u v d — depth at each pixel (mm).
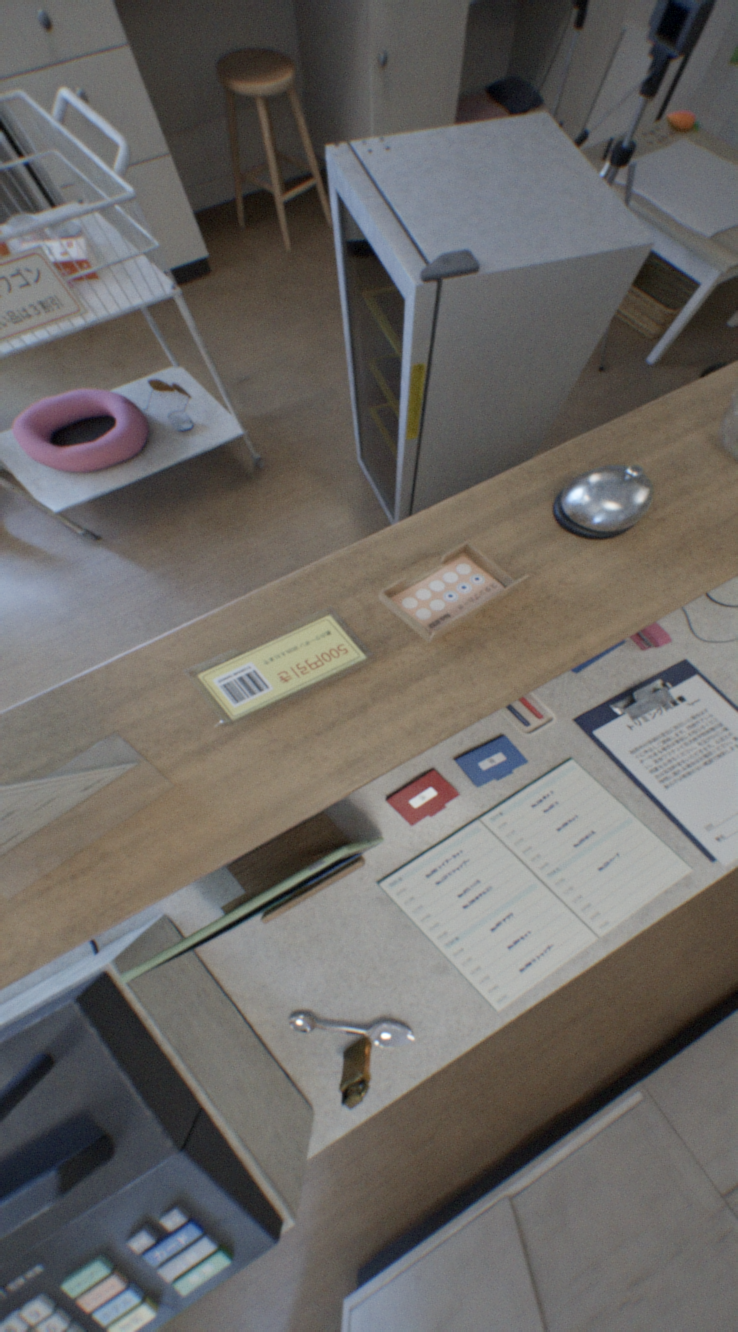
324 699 320
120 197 714
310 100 1644
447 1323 808
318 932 492
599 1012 1128
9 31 1030
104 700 316
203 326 1661
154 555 1421
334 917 497
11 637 1342
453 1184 1034
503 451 1105
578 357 842
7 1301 308
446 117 1617
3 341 810
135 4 1290
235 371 1612
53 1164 321
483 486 368
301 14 1441
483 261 626
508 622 338
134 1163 322
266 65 1363
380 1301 889
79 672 1320
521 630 336
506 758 531
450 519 359
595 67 1699
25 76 1096
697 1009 1134
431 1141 1053
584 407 1605
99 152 1273
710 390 398
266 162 1658
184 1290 319
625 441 382
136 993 389
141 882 287
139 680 320
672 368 1659
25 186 1397
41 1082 333
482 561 336
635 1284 743
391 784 534
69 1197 316
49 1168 320
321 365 1627
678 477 374
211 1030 422
